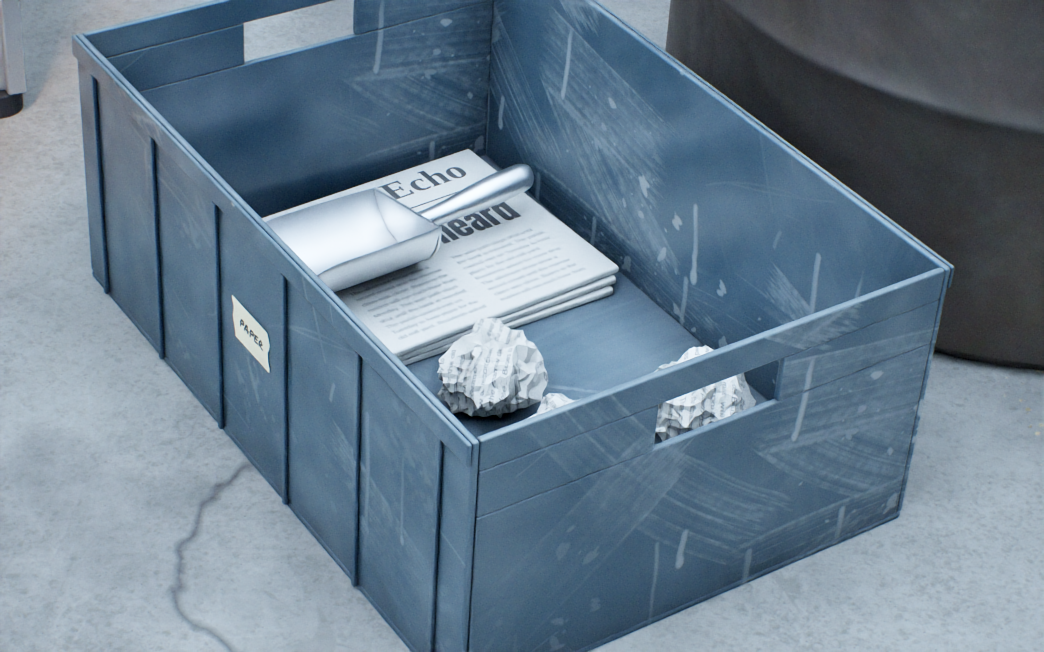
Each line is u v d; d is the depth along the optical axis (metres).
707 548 1.385
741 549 1.406
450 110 1.760
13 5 1.766
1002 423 1.577
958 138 1.525
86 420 1.521
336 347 1.324
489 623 1.302
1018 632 1.409
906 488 1.515
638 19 2.013
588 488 1.287
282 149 1.686
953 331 1.611
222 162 1.660
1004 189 1.535
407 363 1.579
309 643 1.365
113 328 1.604
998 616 1.420
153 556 1.418
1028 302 1.582
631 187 1.639
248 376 1.453
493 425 1.534
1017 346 1.605
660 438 1.533
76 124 1.818
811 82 1.571
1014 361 1.613
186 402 1.542
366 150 1.733
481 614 1.294
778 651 1.383
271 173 1.692
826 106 1.570
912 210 1.570
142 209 1.525
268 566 1.417
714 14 1.644
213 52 1.603
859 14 1.518
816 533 1.444
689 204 1.582
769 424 1.352
